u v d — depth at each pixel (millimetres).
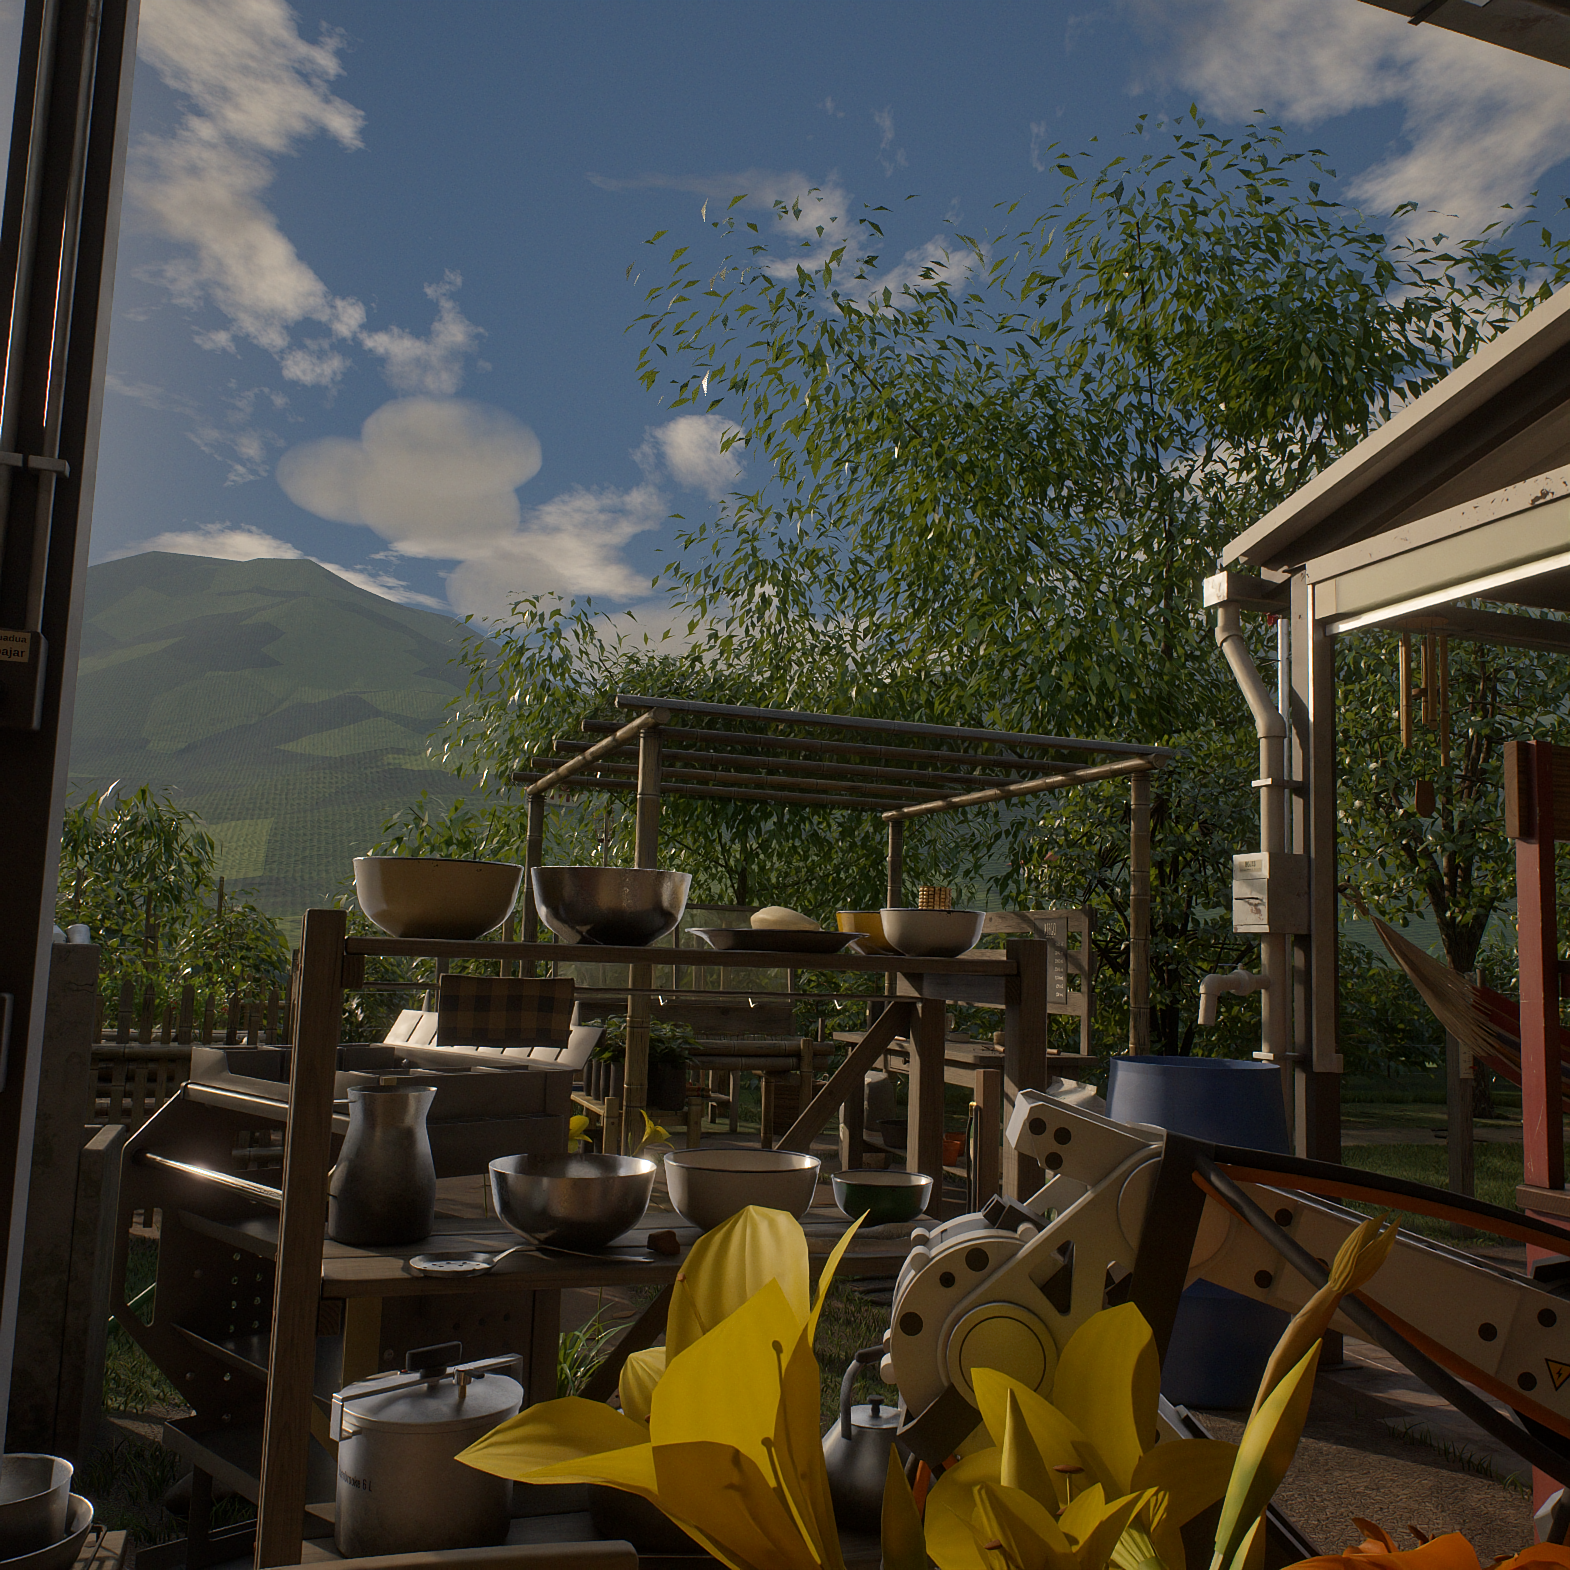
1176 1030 8204
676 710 5616
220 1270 2500
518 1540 1784
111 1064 5846
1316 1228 516
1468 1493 3354
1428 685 4795
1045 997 1925
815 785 7960
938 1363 522
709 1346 303
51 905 1498
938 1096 2199
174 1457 3232
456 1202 6725
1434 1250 550
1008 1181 1907
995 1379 468
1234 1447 476
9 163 1492
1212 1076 4033
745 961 1787
